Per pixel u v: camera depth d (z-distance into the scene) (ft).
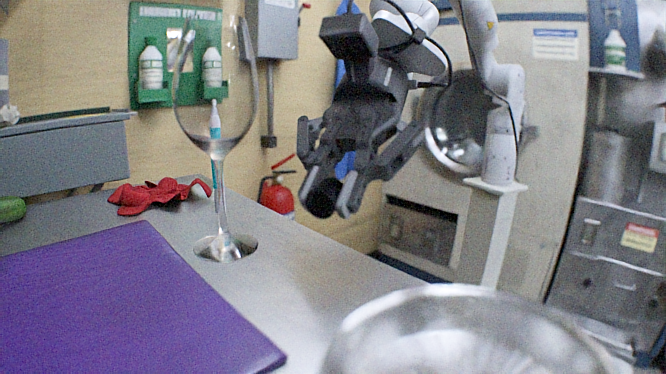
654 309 2.487
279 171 3.938
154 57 2.670
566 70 3.209
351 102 1.021
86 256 0.853
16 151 1.262
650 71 3.210
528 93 3.696
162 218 1.257
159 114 3.097
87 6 2.287
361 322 0.506
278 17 3.404
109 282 0.738
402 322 0.560
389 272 0.884
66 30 2.217
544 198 3.759
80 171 1.558
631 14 2.534
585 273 3.388
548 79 3.432
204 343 0.560
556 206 3.632
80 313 0.592
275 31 3.425
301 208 4.800
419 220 5.524
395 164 0.889
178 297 0.705
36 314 0.546
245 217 1.301
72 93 2.422
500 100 2.314
